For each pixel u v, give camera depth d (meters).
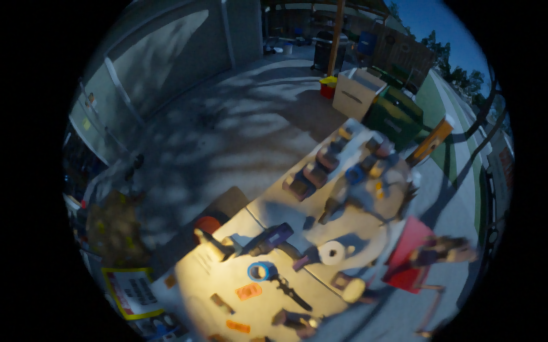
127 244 0.627
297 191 0.601
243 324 0.314
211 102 2.253
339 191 0.583
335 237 0.549
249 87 2.460
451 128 0.457
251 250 0.482
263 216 0.599
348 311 0.758
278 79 2.617
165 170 1.522
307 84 2.514
